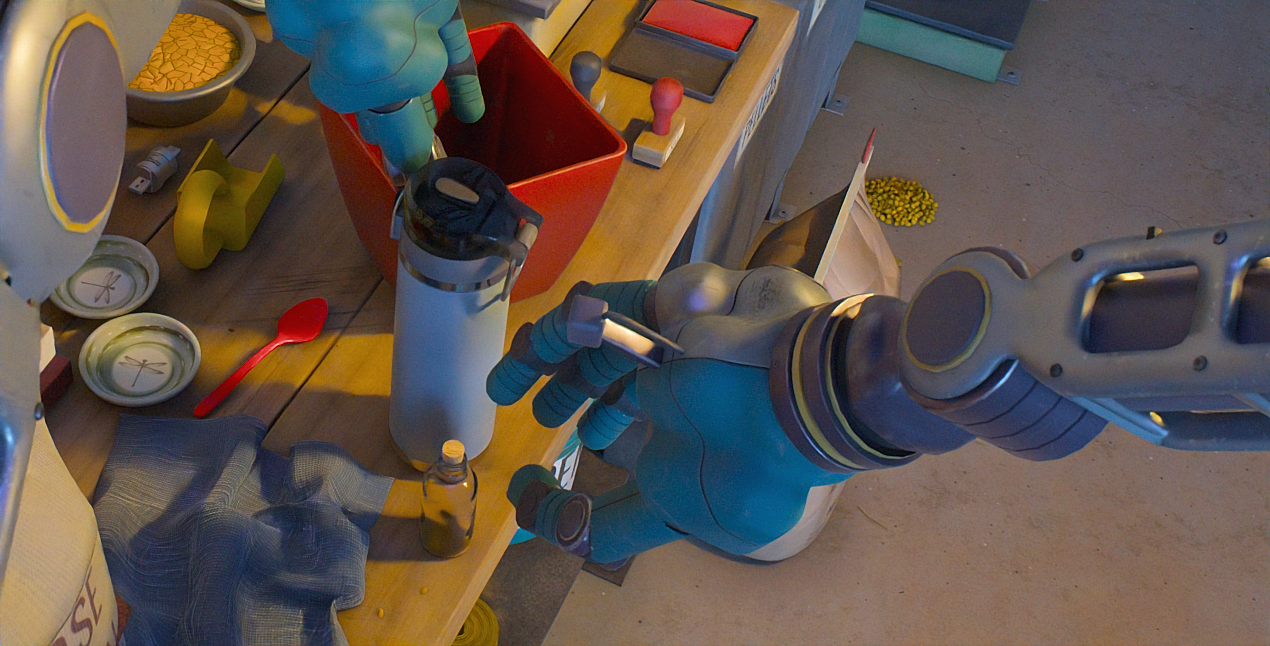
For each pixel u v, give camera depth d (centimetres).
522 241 107.0
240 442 120.7
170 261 138.8
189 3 158.3
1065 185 286.4
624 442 205.6
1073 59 315.5
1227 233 59.5
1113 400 64.5
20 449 49.6
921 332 70.4
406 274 110.0
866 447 75.8
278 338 130.8
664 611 217.8
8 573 79.1
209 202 132.8
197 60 151.9
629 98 157.2
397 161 111.2
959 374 68.1
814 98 281.3
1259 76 312.5
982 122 299.7
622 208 145.0
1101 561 224.7
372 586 114.1
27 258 48.7
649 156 148.5
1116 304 63.9
